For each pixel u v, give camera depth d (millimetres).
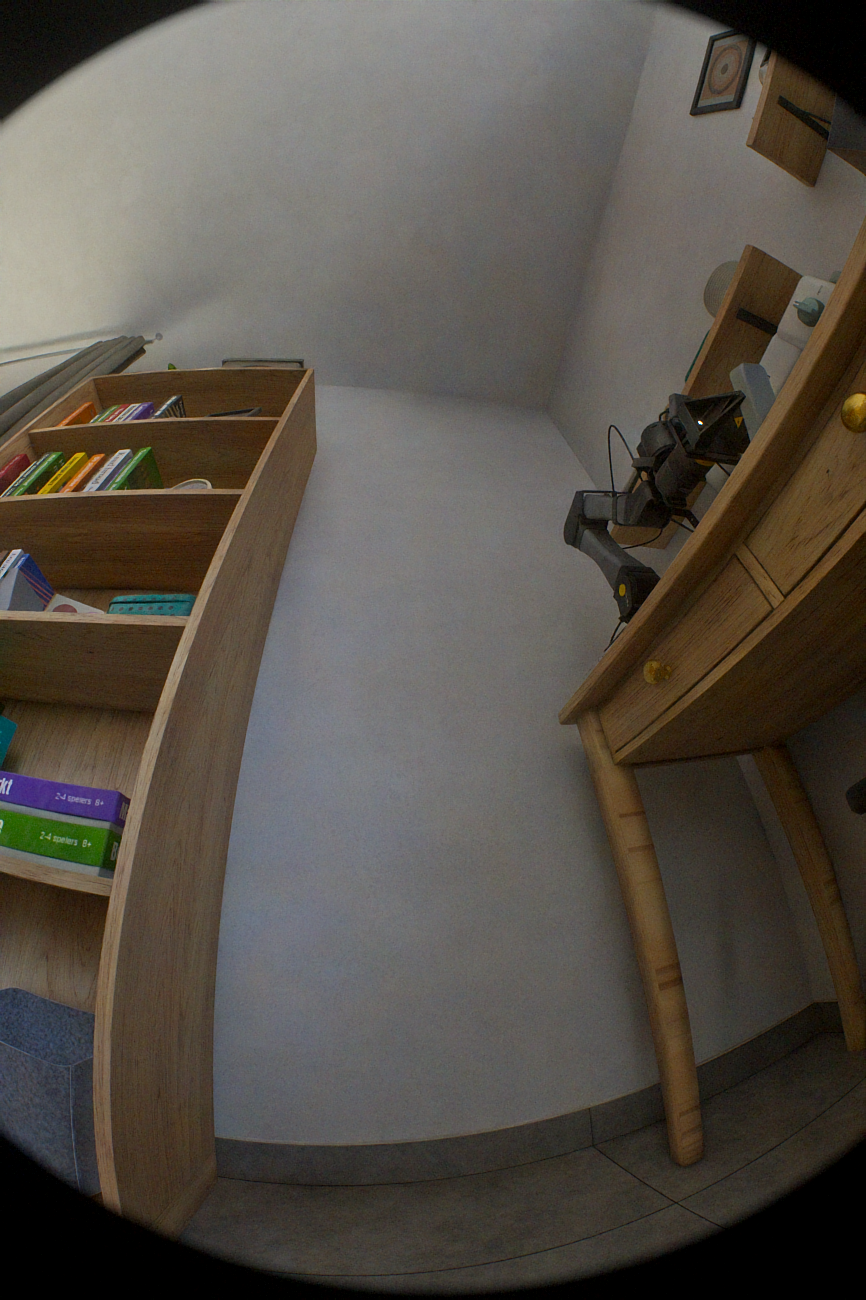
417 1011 492
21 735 600
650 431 585
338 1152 332
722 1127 299
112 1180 119
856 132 177
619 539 1116
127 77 598
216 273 1385
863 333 210
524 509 1363
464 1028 482
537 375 1908
